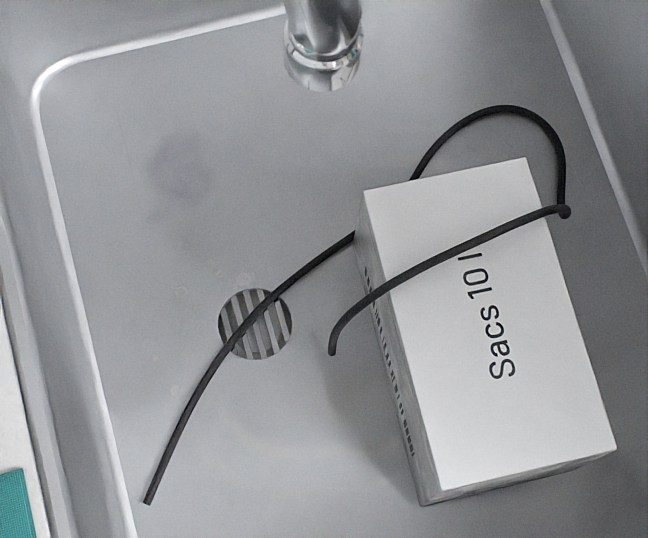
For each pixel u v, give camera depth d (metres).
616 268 0.673
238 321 0.657
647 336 0.661
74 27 0.676
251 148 0.690
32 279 0.522
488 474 0.543
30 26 0.655
